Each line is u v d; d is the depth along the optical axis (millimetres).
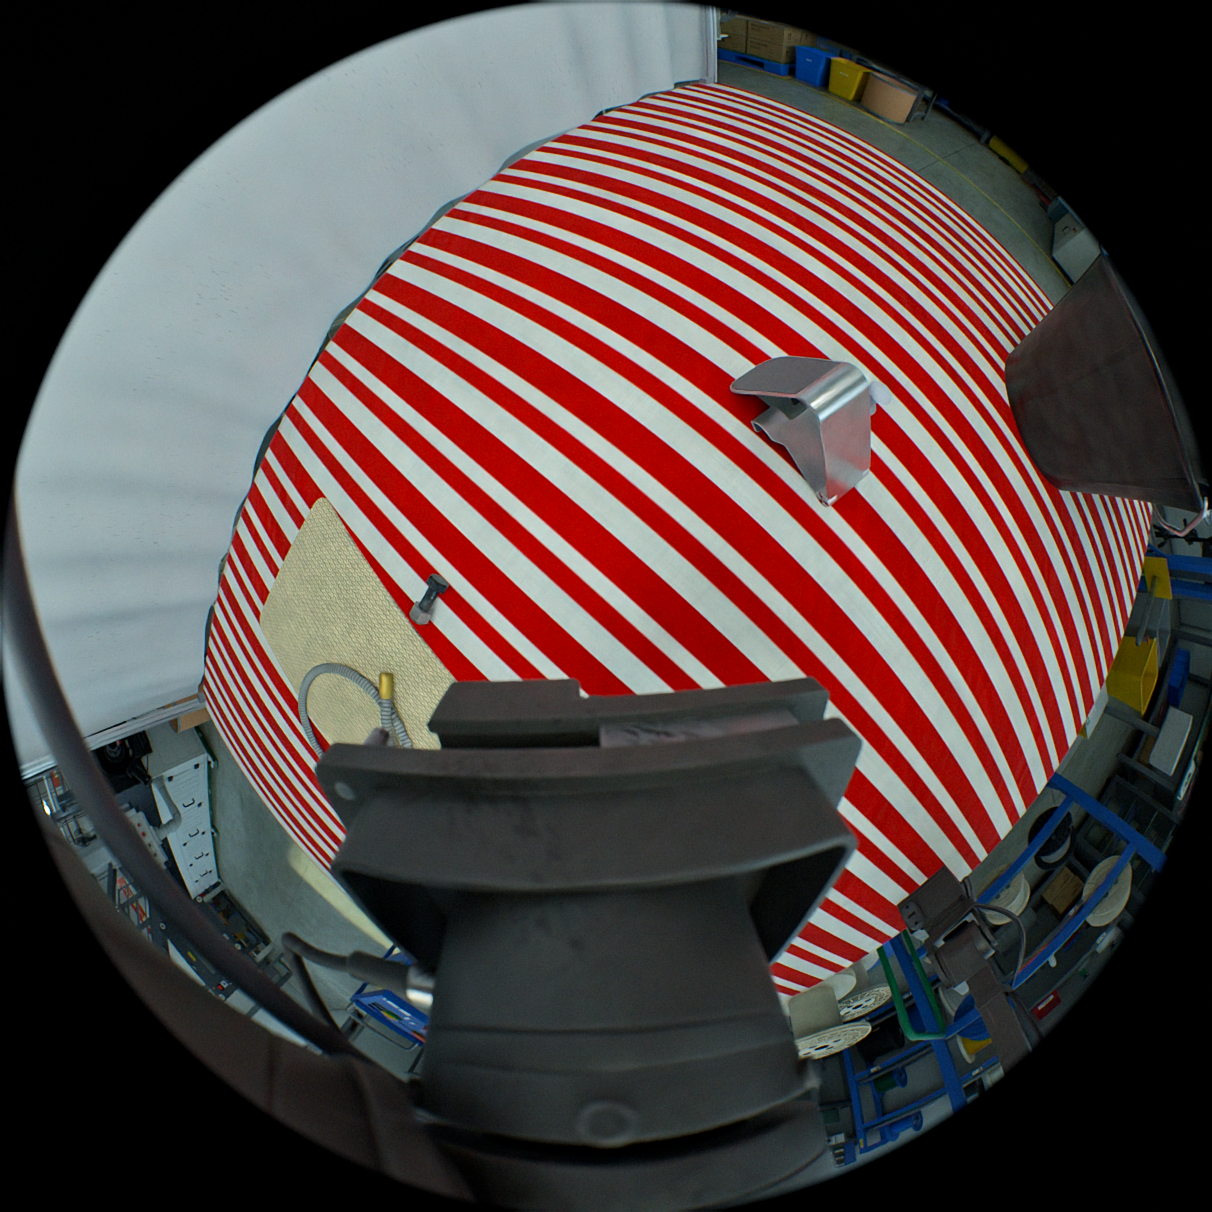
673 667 352
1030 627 277
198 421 269
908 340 266
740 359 306
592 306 319
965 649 300
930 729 316
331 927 2005
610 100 226
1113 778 754
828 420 222
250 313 228
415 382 357
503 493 357
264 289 223
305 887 1945
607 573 351
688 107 227
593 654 362
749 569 331
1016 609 280
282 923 2358
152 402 174
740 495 324
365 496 382
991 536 279
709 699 76
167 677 403
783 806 51
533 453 347
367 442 374
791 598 328
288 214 153
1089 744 899
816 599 324
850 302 272
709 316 303
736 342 304
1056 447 193
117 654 261
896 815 332
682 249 293
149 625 331
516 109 196
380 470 375
